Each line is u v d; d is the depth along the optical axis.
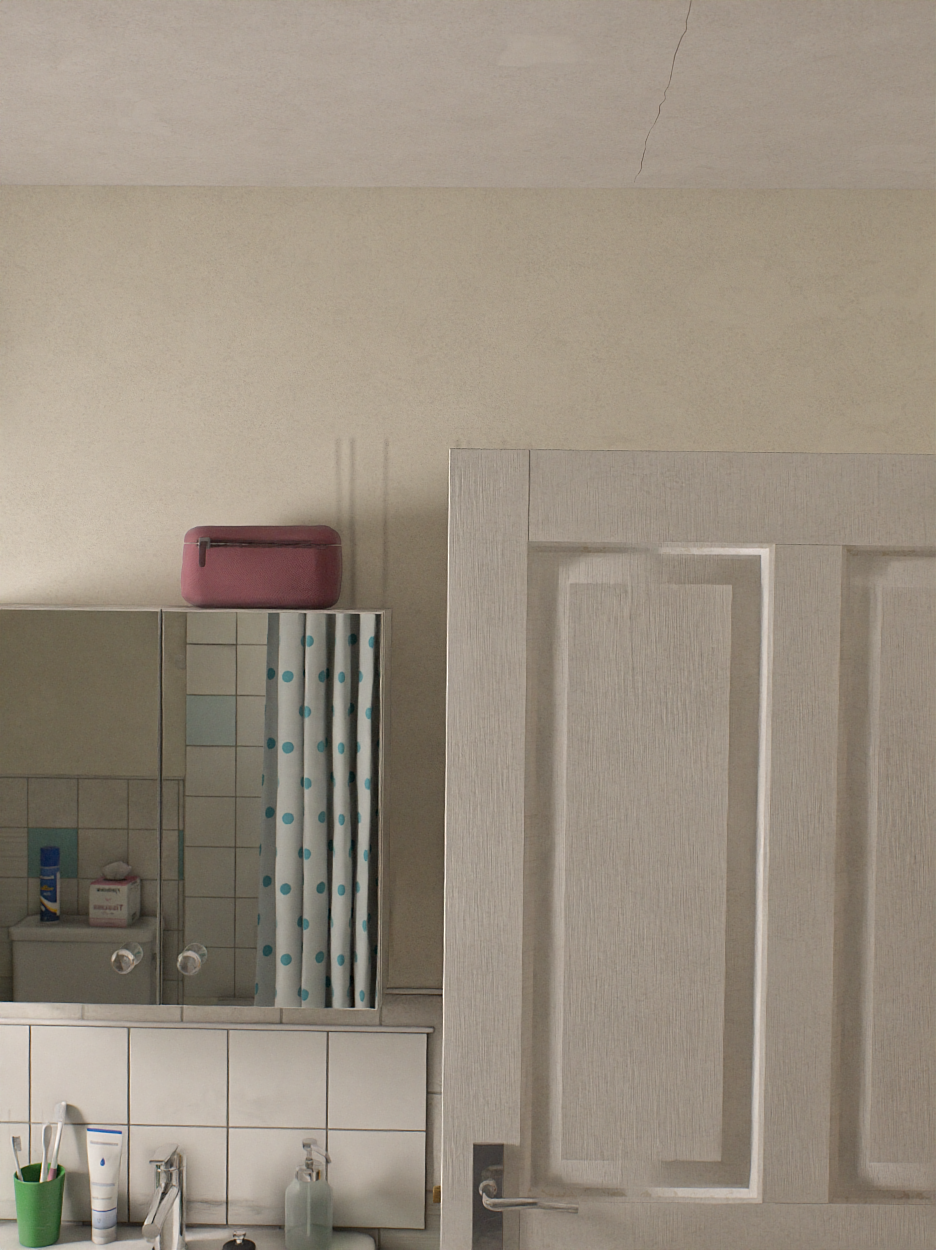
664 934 1.954
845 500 1.931
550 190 2.165
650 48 1.579
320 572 2.064
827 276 2.159
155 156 2.023
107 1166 2.175
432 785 2.202
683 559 1.944
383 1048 2.209
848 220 2.155
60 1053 2.223
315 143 1.951
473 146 1.957
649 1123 1.964
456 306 2.175
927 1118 1.967
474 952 1.949
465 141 1.934
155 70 1.668
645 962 1.956
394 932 2.212
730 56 1.601
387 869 2.163
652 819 1.948
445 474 2.184
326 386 2.184
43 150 1.999
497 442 2.181
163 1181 2.128
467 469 1.925
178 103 1.788
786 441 2.170
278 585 2.058
